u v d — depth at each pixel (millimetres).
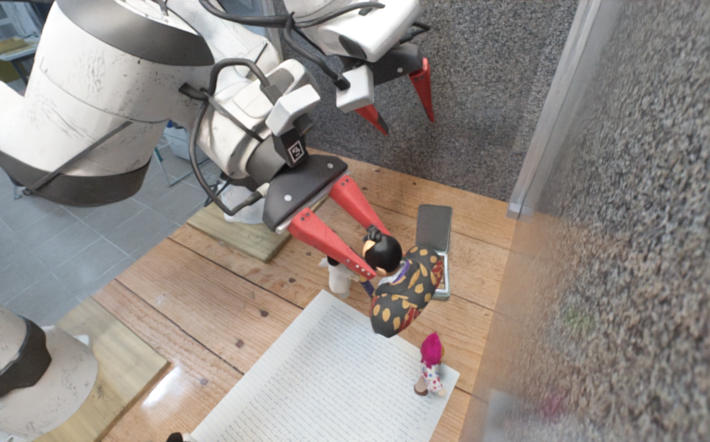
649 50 181
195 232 756
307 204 295
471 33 603
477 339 536
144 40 199
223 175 314
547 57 564
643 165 144
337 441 431
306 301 604
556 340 185
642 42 199
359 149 938
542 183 501
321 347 535
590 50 425
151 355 514
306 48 808
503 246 692
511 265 549
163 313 591
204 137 278
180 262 686
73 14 177
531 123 652
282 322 572
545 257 297
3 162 216
